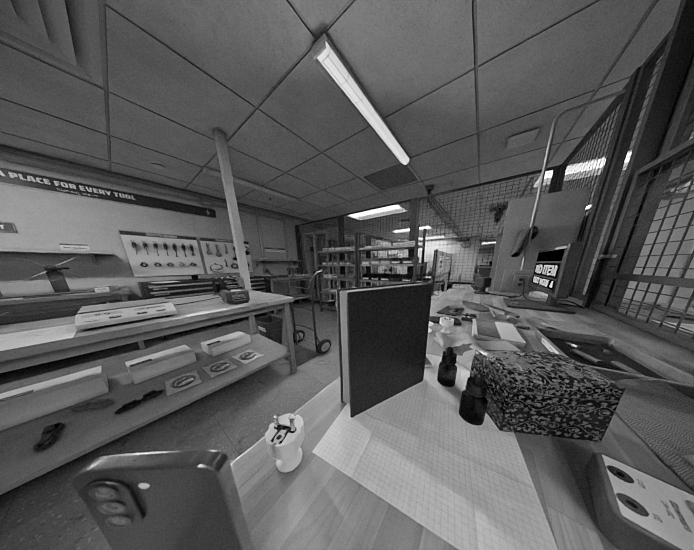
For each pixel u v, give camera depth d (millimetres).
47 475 782
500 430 221
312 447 204
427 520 145
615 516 129
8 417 782
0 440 729
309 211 3516
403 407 258
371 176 2162
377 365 246
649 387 280
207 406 1155
